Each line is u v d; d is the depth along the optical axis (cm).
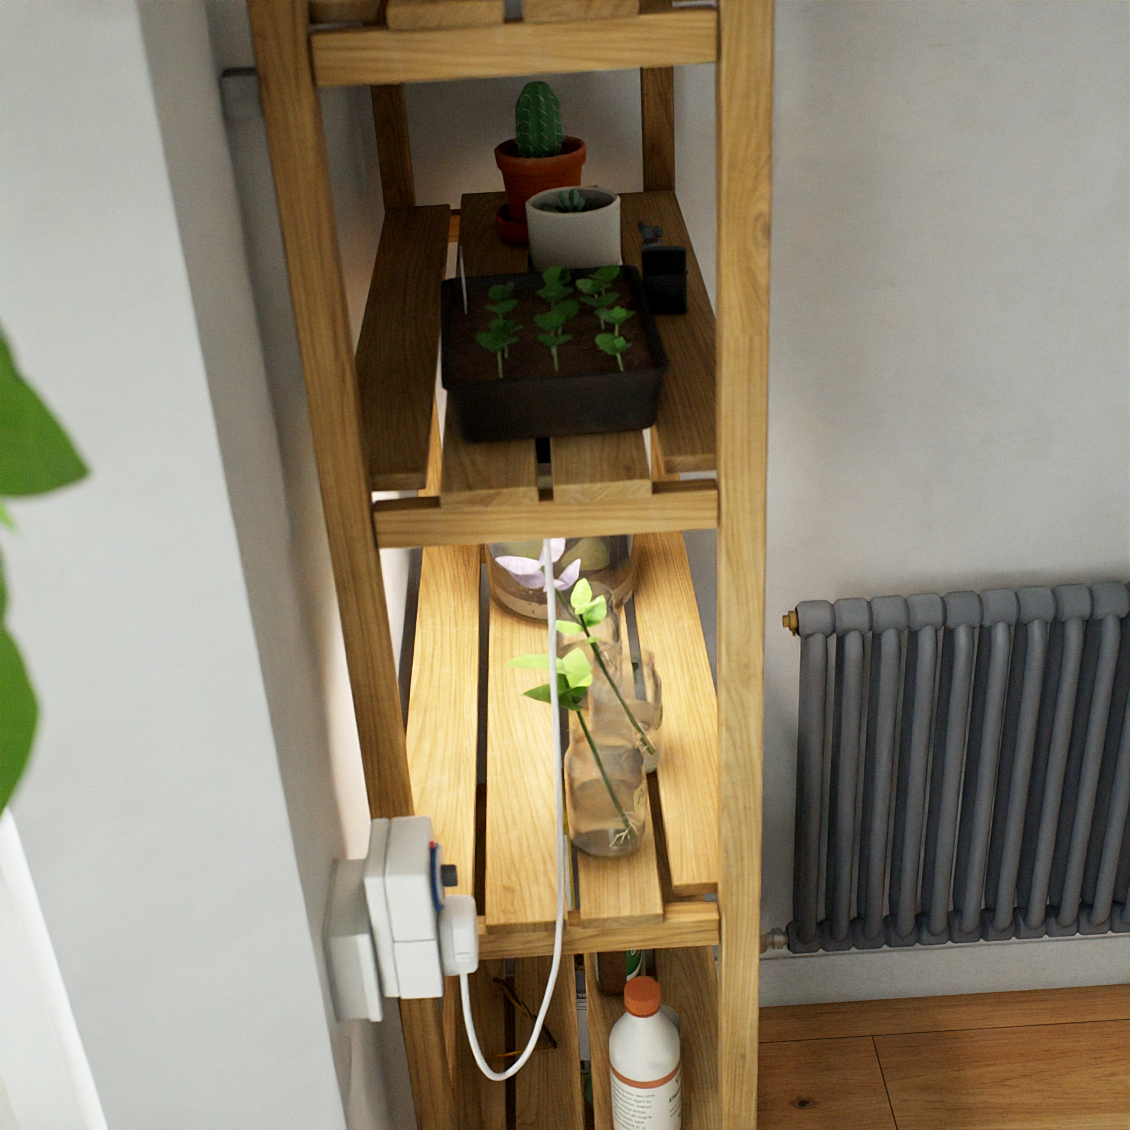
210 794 94.9
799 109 168.0
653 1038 145.5
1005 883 212.3
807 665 198.9
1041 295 180.0
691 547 195.8
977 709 203.7
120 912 94.5
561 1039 165.1
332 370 101.2
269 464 100.7
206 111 88.2
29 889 91.9
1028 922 217.2
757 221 97.0
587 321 121.3
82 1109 109.8
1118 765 203.2
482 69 92.2
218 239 89.2
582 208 138.8
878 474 191.4
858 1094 220.8
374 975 111.1
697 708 150.7
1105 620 192.2
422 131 167.8
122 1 73.1
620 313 114.7
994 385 185.7
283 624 102.1
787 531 195.1
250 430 95.1
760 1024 233.0
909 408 186.9
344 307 100.3
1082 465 191.7
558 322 114.1
